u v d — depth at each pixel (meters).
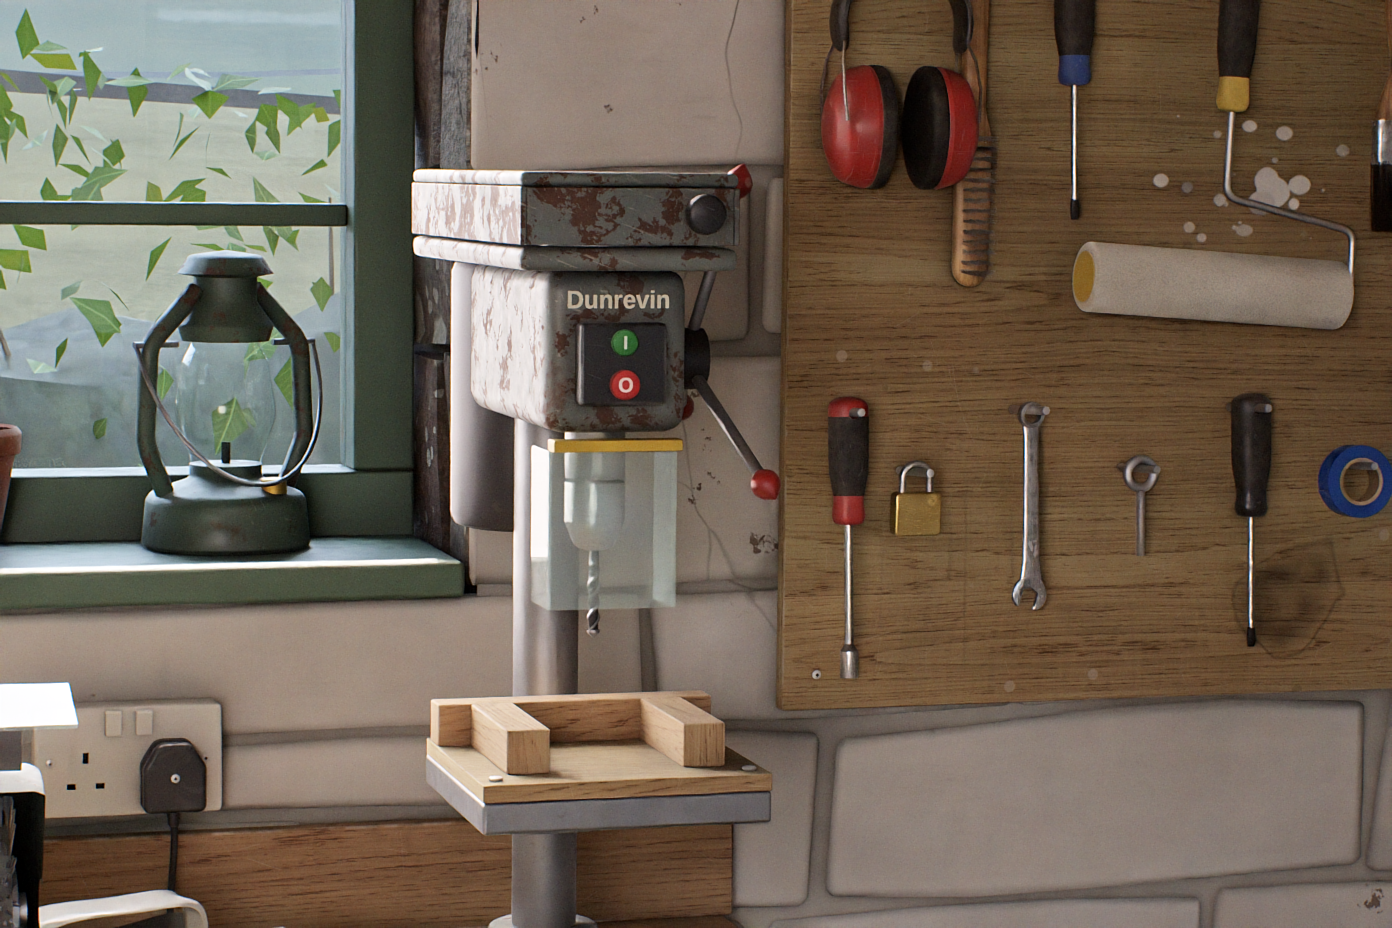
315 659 2.601
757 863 2.728
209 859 2.570
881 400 2.693
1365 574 2.834
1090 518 2.756
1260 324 2.783
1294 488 2.807
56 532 2.733
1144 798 2.822
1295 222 2.784
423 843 2.618
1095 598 2.764
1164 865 2.832
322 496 2.793
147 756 2.524
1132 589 2.773
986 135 2.677
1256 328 2.783
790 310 2.663
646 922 2.669
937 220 2.692
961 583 2.728
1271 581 2.809
